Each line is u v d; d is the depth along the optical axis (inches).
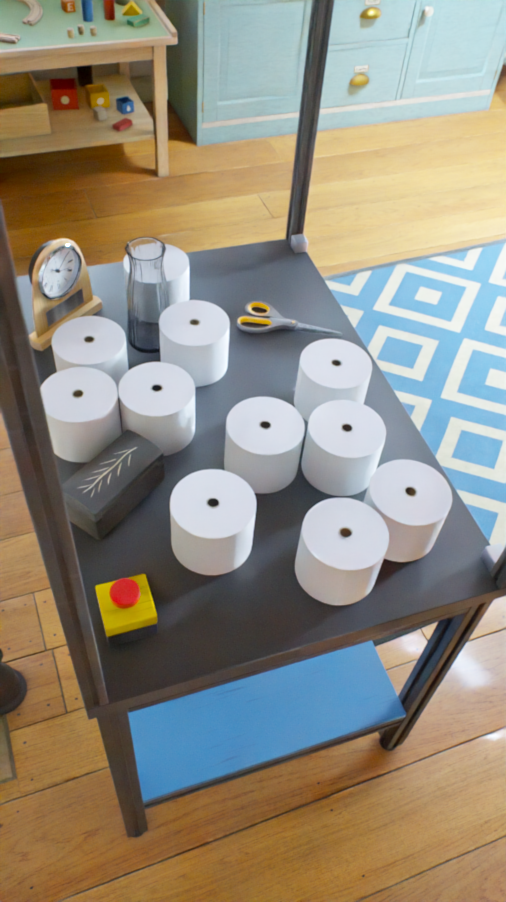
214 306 52.66
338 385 48.47
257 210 119.57
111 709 38.83
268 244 64.32
